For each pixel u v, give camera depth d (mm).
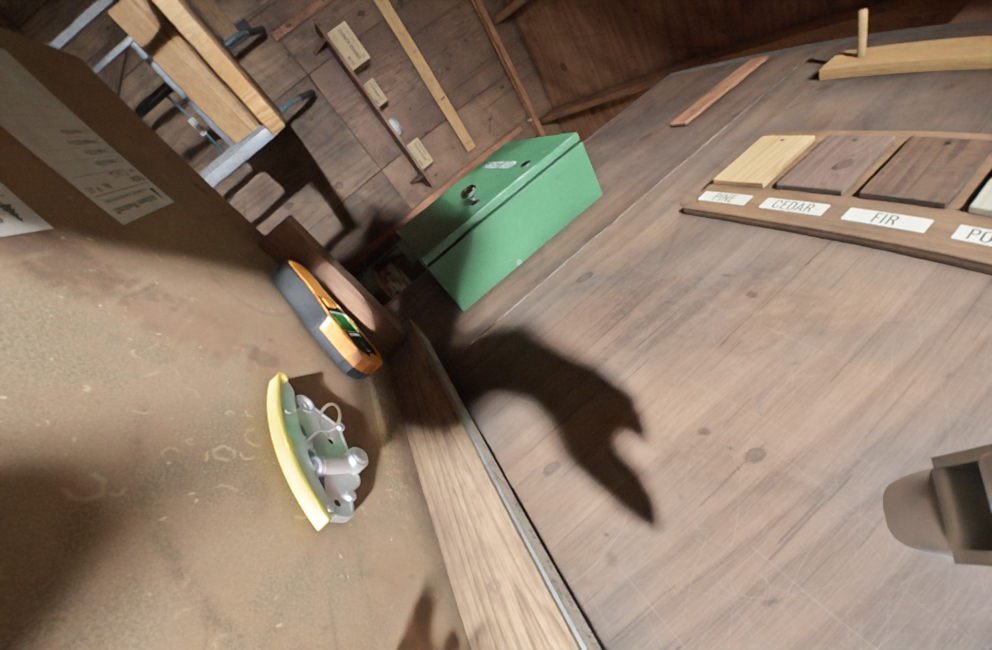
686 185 538
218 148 1585
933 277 260
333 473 205
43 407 101
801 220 357
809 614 184
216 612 107
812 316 298
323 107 1866
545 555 243
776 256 361
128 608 87
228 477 150
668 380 335
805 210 362
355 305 469
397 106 2016
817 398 255
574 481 318
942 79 389
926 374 224
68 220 162
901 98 408
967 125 327
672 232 480
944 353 225
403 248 2162
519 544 231
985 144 280
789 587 197
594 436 338
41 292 125
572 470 327
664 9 1521
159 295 191
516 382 447
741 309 343
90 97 264
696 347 342
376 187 2158
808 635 178
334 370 333
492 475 287
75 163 194
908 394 223
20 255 125
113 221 195
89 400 117
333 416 270
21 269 122
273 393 213
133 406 132
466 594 226
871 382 241
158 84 1524
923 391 219
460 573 238
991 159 276
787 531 215
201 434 153
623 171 685
